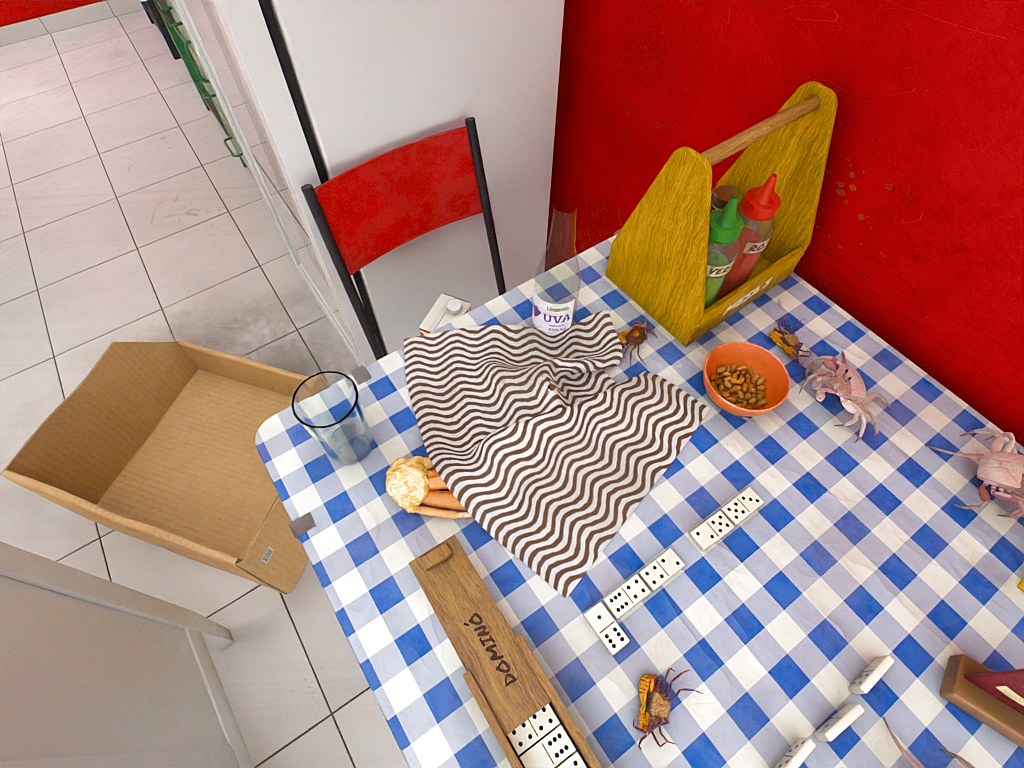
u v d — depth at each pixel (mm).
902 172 658
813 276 836
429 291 1274
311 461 681
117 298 1823
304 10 717
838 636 561
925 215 659
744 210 684
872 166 684
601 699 535
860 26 620
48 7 2788
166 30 2570
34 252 1953
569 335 750
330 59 780
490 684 504
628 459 672
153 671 851
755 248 707
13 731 544
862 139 678
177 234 1987
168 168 2202
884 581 589
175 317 1772
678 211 642
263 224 2006
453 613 539
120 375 1380
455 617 536
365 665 556
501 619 535
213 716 945
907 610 573
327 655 1224
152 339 1724
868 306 782
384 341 1314
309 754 1123
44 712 597
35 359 1691
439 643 566
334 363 1660
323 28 746
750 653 554
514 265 1391
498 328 777
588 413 669
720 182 843
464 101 958
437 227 1036
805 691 535
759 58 741
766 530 623
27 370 1668
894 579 590
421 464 640
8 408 1595
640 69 928
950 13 546
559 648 561
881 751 506
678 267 692
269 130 812
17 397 1615
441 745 517
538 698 497
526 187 1208
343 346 1694
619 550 614
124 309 1795
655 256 718
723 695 535
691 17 798
